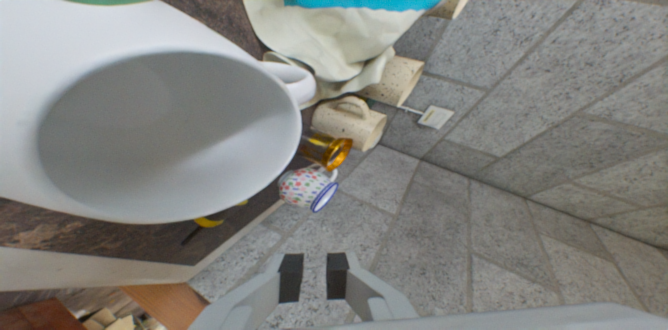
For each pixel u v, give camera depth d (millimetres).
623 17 320
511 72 440
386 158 727
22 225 87
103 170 76
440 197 596
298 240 399
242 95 97
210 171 100
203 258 247
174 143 107
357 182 584
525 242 509
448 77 506
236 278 325
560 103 440
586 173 527
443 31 441
